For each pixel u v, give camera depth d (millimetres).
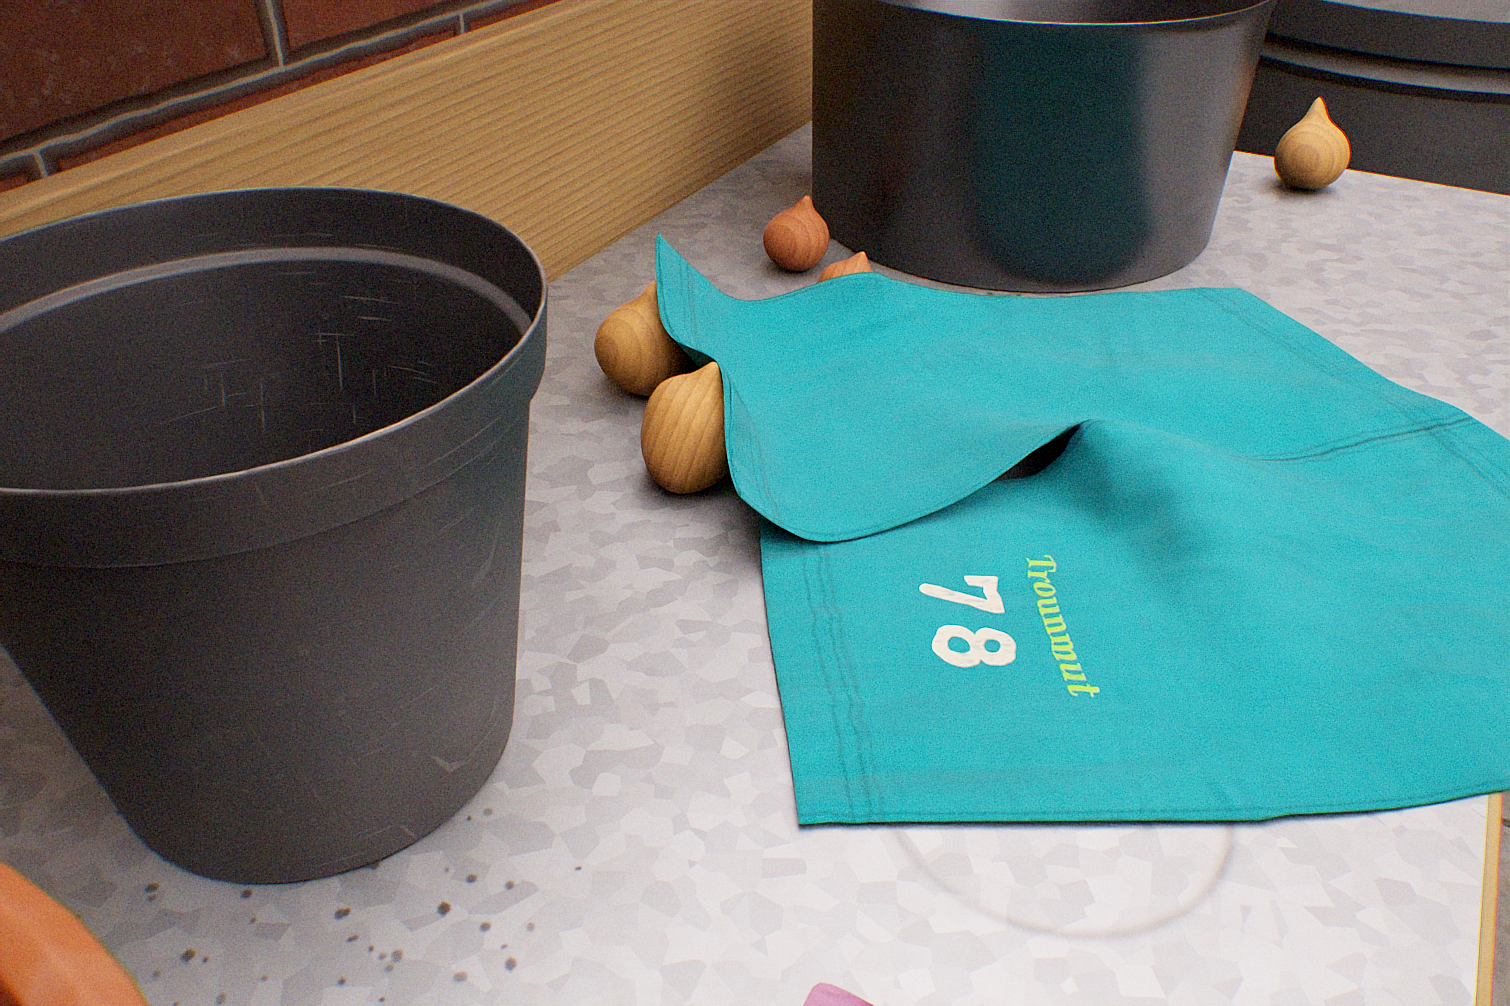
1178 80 541
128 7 438
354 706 273
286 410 360
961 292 594
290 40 503
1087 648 377
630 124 629
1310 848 319
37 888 124
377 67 481
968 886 308
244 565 235
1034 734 347
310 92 453
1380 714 356
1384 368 534
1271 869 313
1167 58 532
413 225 333
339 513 234
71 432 324
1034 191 563
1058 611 392
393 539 251
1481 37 1021
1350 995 284
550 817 325
